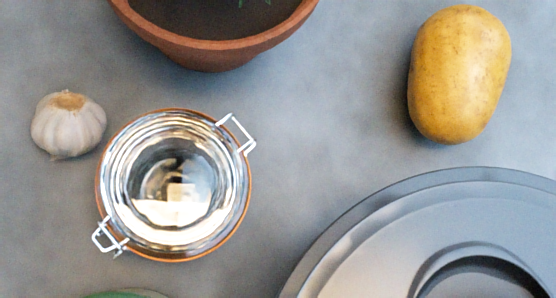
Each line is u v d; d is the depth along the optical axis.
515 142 0.524
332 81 0.515
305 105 0.509
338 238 0.361
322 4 0.524
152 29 0.370
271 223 0.491
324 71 0.515
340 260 0.358
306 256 0.359
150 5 0.396
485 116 0.467
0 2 0.495
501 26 0.470
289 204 0.495
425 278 0.356
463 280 0.373
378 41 0.525
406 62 0.524
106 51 0.498
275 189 0.495
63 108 0.442
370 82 0.518
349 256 0.358
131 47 0.501
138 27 0.375
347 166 0.505
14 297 0.462
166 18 0.397
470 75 0.456
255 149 0.499
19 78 0.487
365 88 0.517
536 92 0.533
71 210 0.476
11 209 0.471
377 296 0.354
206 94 0.501
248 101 0.504
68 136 0.438
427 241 0.363
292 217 0.493
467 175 0.376
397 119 0.516
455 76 0.457
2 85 0.485
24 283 0.464
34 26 0.495
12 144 0.479
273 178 0.497
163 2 0.397
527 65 0.536
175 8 0.398
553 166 0.524
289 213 0.494
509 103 0.529
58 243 0.471
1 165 0.475
